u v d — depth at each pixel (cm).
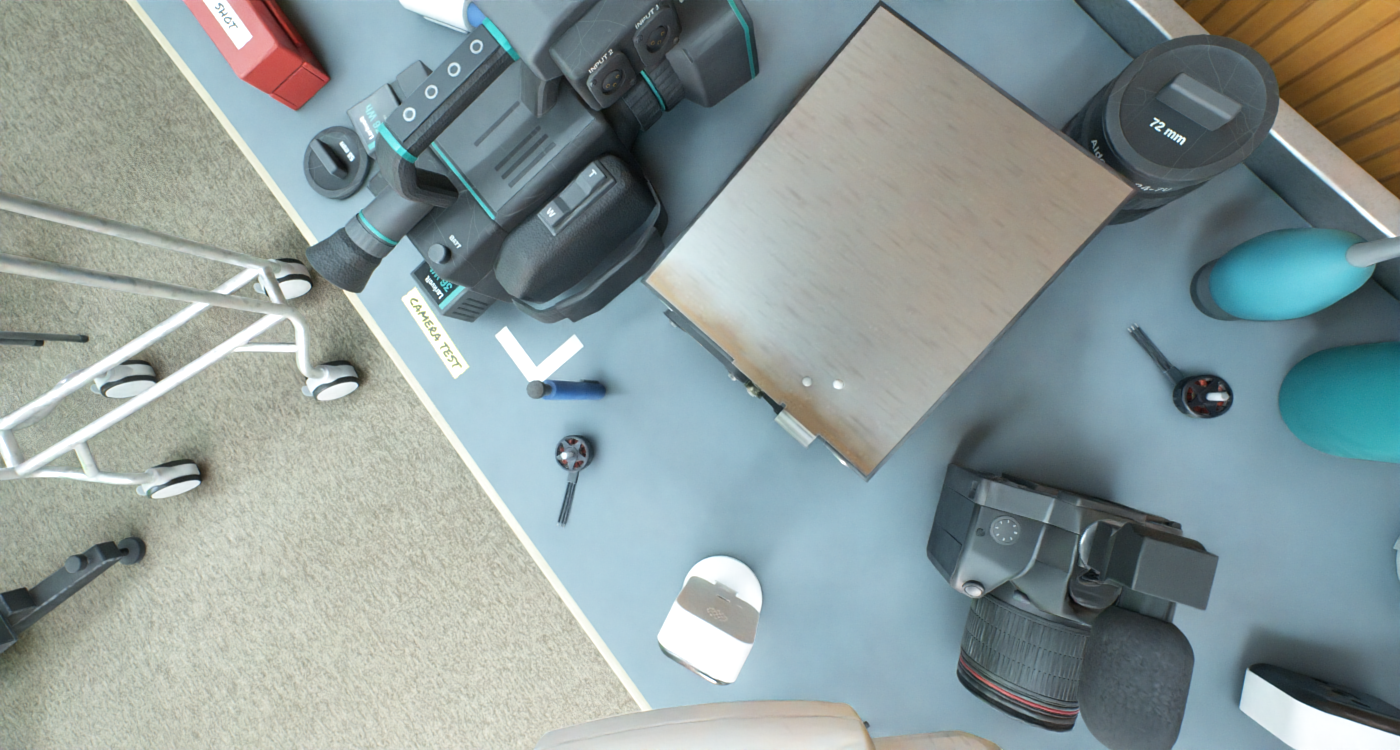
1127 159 31.5
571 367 46.7
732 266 33.2
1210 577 25.4
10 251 170.2
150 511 160.5
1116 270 40.3
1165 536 26.6
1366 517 37.7
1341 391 34.4
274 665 152.9
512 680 141.9
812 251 32.5
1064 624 33.6
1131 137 31.6
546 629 140.8
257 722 153.1
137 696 159.2
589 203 37.9
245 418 156.6
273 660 153.0
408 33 50.0
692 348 45.1
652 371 45.6
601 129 36.9
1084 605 31.4
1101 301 40.4
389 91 44.7
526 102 37.0
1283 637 38.2
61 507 165.0
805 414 32.3
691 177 45.5
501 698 142.2
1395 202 35.6
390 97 44.7
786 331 32.6
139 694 159.1
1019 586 33.3
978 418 41.5
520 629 141.9
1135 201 34.2
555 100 36.7
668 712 11.1
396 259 49.6
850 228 32.2
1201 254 39.5
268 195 157.4
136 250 163.7
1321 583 38.0
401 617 147.3
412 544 147.4
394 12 50.3
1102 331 40.4
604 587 45.7
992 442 41.3
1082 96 41.0
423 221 38.4
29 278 169.0
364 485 150.1
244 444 156.4
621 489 45.7
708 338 33.3
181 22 53.8
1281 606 38.3
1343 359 35.4
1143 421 39.8
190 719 156.4
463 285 40.6
